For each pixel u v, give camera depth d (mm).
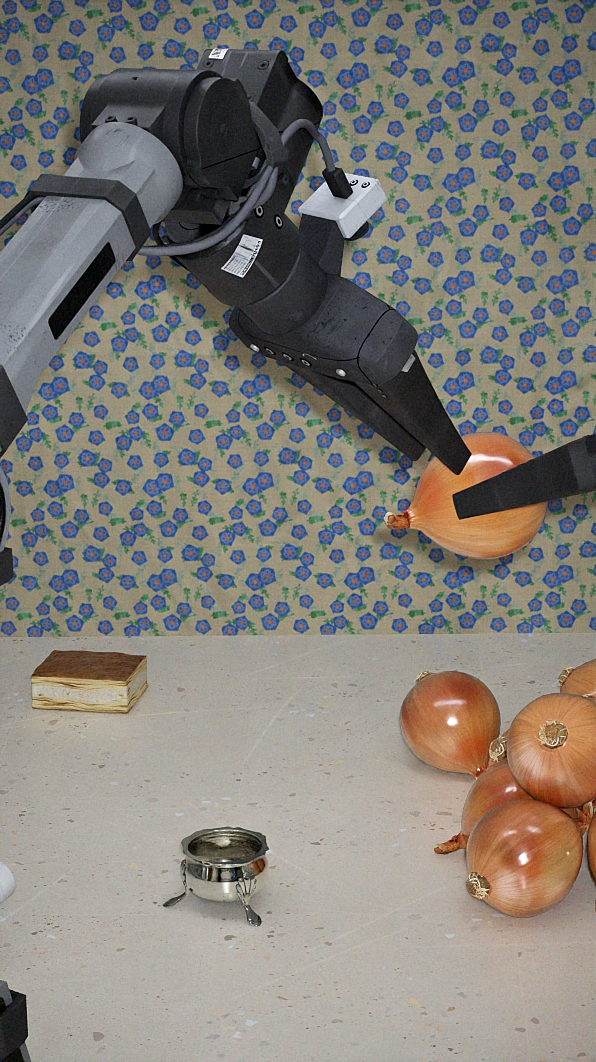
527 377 2025
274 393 2038
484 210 1982
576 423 2036
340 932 1522
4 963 1488
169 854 1647
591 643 2067
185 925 1536
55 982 1461
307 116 1206
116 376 2039
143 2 1940
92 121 1120
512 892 1504
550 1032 1386
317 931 1524
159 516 2077
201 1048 1376
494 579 2083
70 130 1975
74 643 2096
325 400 2038
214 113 1109
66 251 1040
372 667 2018
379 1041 1380
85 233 1050
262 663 2034
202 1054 1369
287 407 2042
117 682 1912
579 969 1463
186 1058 1365
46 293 1024
